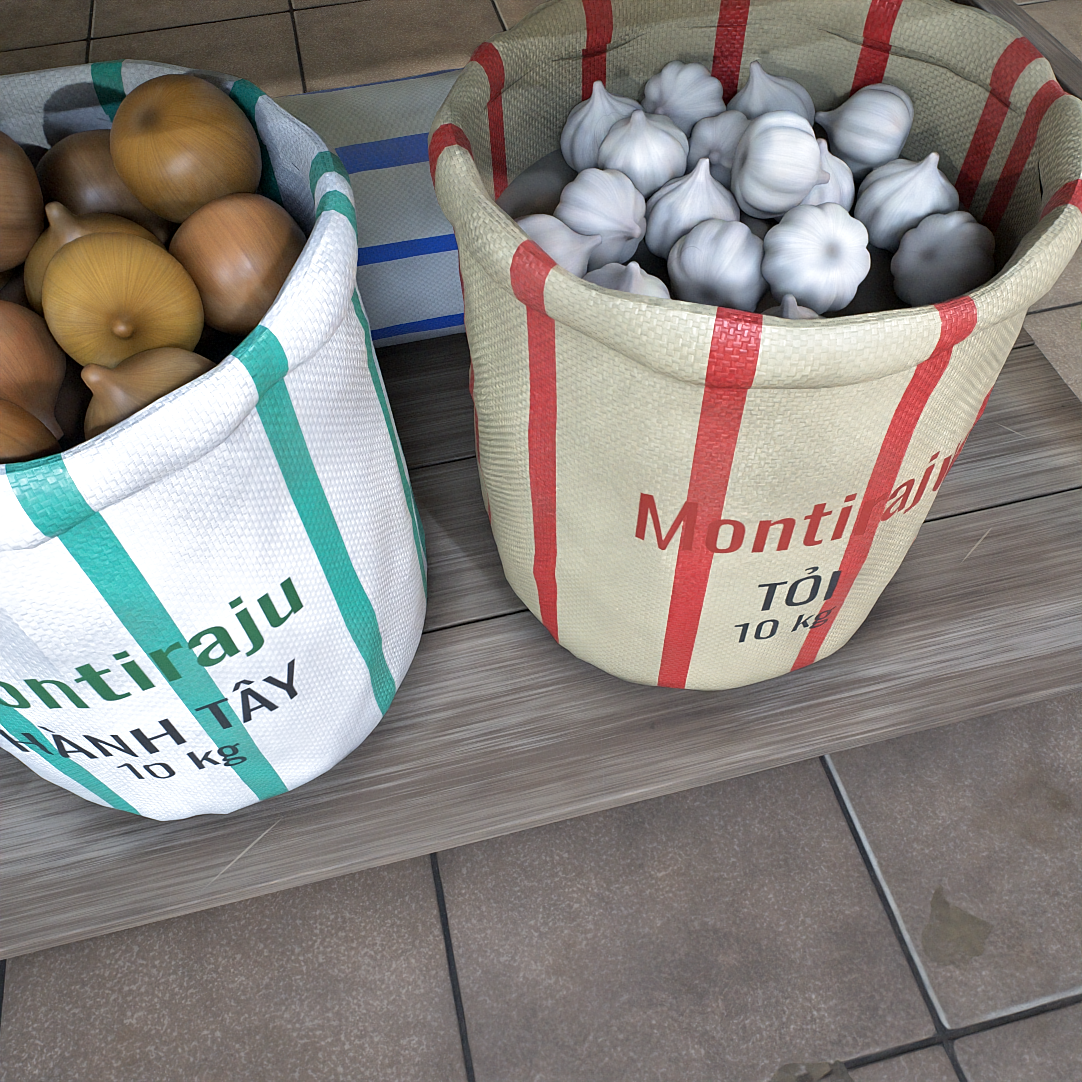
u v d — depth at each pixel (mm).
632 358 403
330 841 612
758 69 545
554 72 555
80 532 371
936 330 382
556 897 647
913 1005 602
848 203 522
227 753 539
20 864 609
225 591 442
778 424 423
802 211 443
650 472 464
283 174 512
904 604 704
